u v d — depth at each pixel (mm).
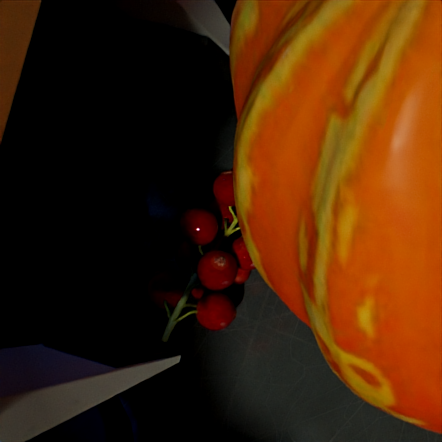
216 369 217
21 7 68
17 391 116
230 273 207
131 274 246
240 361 215
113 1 144
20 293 262
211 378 217
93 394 140
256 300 223
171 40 154
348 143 99
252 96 113
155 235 250
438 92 93
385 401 129
